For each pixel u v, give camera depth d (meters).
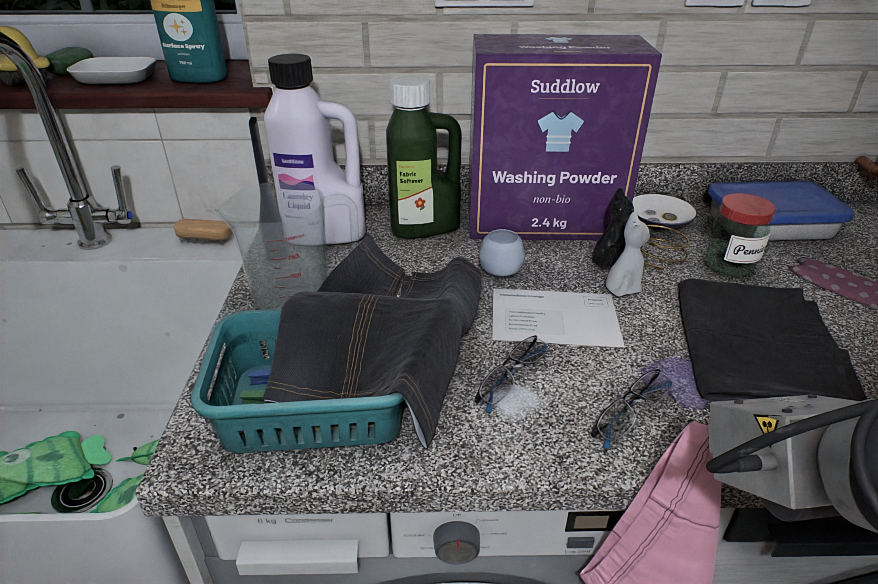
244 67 1.057
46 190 1.051
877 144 1.030
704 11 0.906
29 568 0.647
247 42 0.921
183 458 0.604
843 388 0.675
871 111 0.997
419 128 0.868
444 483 0.579
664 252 0.931
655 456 0.606
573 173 0.898
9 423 1.112
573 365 0.718
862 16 0.915
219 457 0.605
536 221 0.944
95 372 1.103
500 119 0.854
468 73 0.952
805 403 0.425
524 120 0.854
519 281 0.865
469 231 0.972
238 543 0.676
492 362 0.722
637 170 0.893
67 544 0.619
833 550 0.680
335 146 1.015
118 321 1.046
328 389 0.645
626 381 0.695
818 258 0.917
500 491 0.577
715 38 0.928
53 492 0.986
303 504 0.583
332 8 0.895
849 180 1.052
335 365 0.655
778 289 0.823
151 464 0.597
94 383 1.116
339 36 0.917
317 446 0.608
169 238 1.048
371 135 1.008
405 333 0.639
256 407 0.558
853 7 0.906
